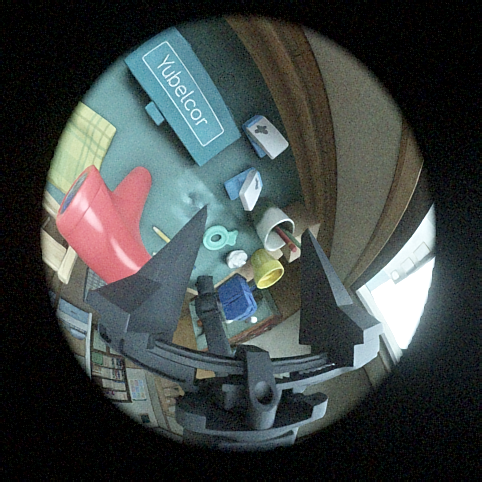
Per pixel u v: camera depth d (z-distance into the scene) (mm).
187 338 1984
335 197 315
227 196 301
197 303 355
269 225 270
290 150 281
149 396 1510
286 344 1303
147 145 175
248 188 236
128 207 113
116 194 100
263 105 200
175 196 254
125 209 106
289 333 1358
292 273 1721
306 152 298
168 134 180
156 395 1508
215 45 101
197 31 71
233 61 131
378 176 142
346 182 243
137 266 104
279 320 1505
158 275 53
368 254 263
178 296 72
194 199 276
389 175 115
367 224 235
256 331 1266
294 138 264
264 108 205
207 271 436
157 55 70
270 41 98
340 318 50
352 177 214
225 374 207
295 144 275
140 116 139
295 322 1391
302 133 258
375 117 83
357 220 270
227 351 251
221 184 278
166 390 2015
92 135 100
